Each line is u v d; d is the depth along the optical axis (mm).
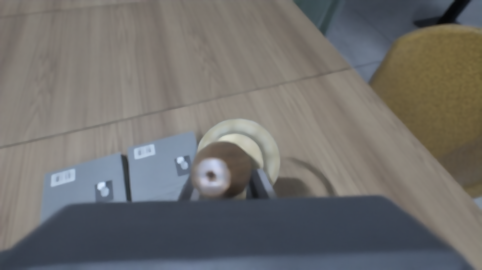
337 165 413
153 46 586
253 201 65
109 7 683
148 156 377
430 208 374
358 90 521
